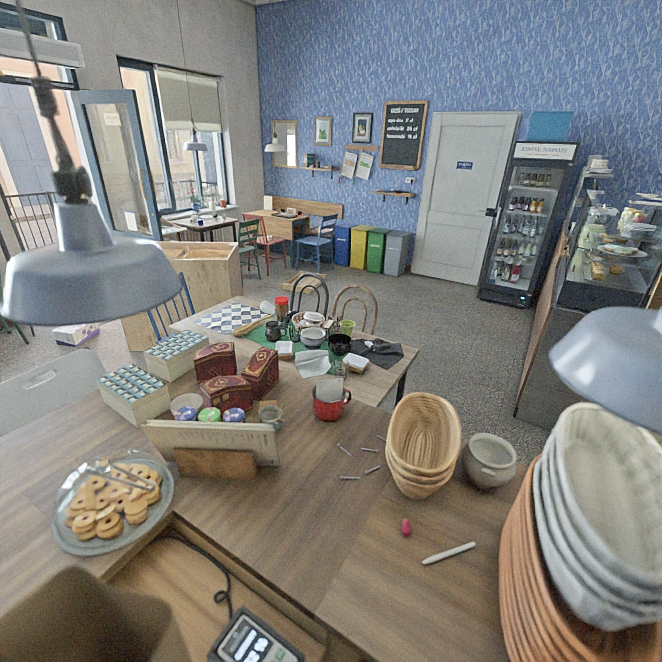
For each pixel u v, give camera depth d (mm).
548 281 3427
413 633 663
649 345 507
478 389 2971
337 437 1095
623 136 3791
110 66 3897
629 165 3854
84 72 3713
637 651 468
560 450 550
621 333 540
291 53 5245
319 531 831
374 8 4495
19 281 587
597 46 3633
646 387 483
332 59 4986
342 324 2148
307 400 1246
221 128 5490
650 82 3543
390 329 3877
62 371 1373
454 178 4743
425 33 4326
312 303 4430
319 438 1090
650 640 466
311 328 2048
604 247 2236
